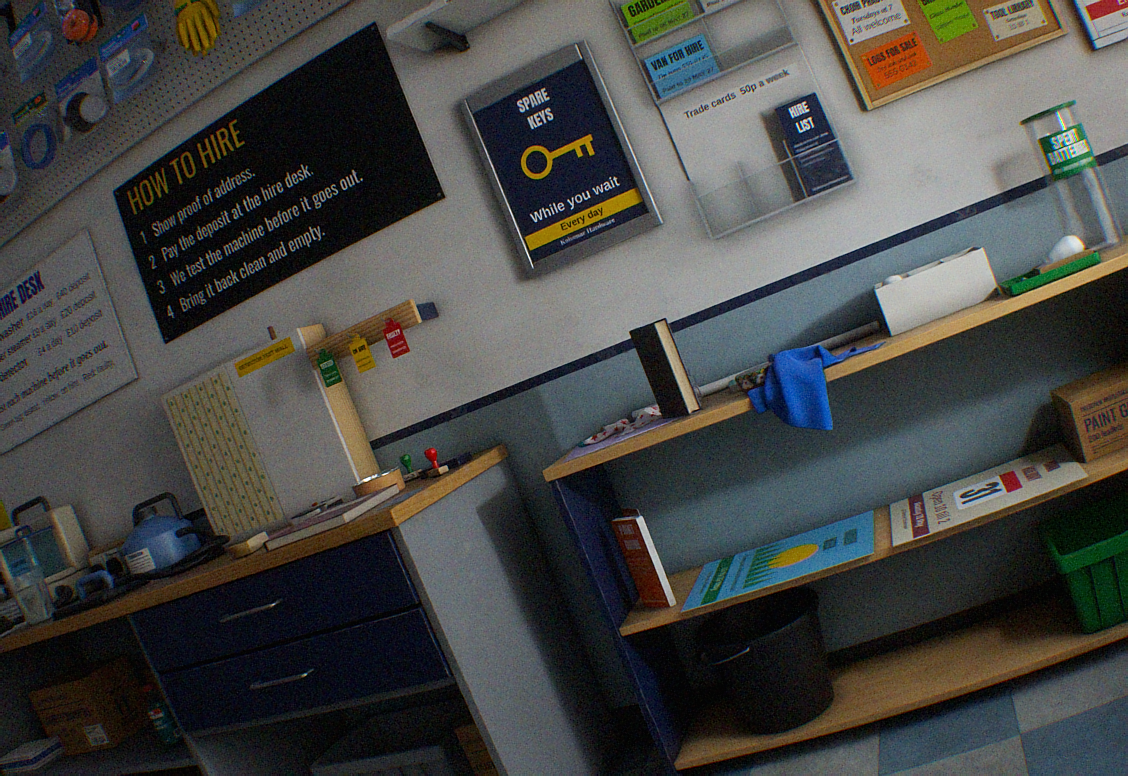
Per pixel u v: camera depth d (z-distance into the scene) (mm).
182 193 2568
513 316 2302
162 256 2625
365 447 2463
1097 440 1695
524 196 2231
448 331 2365
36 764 2491
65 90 2492
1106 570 1667
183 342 2651
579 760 2137
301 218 2449
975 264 1753
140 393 2739
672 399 1955
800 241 2050
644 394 2225
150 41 2514
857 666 2115
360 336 2256
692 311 2156
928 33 1865
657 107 2105
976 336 1951
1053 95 1804
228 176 2506
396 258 2380
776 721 1954
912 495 2053
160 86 2523
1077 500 1922
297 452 2425
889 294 1821
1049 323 1890
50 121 2690
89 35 2396
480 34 2212
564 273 2242
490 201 2274
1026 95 1826
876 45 1909
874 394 2048
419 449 2445
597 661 2377
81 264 2732
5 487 3043
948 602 2058
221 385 2474
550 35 2157
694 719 2216
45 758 2534
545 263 2231
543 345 2288
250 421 2460
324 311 2474
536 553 2328
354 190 2385
